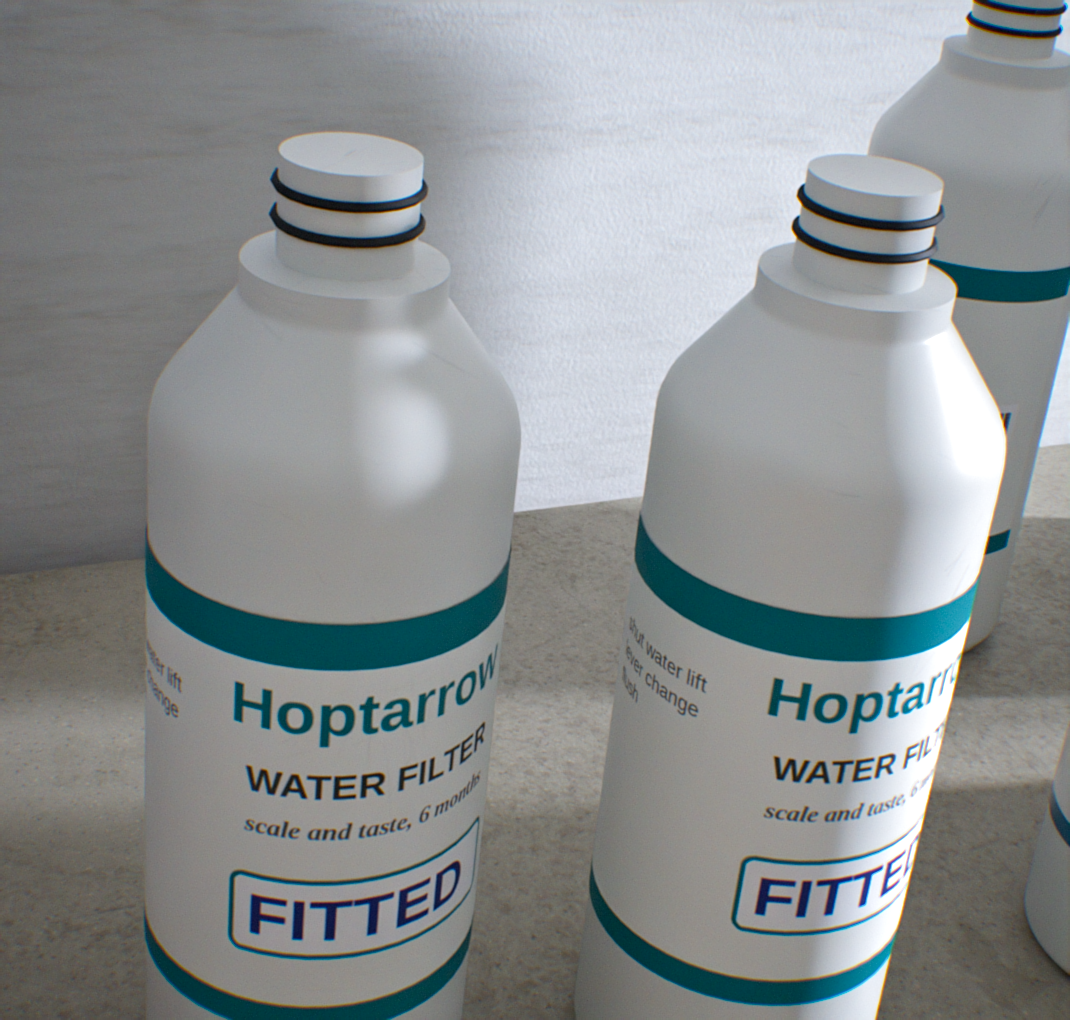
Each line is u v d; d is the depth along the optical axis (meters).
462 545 0.429
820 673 0.455
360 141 0.427
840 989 0.508
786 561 0.444
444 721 0.449
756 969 0.497
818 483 0.434
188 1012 0.486
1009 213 0.680
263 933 0.462
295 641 0.424
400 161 0.416
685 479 0.455
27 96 0.698
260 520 0.412
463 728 0.457
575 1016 0.564
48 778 0.642
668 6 0.794
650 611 0.477
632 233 0.838
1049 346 0.717
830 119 0.855
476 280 0.815
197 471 0.416
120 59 0.706
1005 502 0.743
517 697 0.716
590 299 0.844
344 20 0.736
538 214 0.813
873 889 0.496
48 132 0.707
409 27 0.749
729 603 0.454
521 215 0.809
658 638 0.475
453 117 0.775
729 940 0.494
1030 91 0.680
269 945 0.464
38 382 0.750
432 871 0.470
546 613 0.775
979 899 0.634
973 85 0.683
